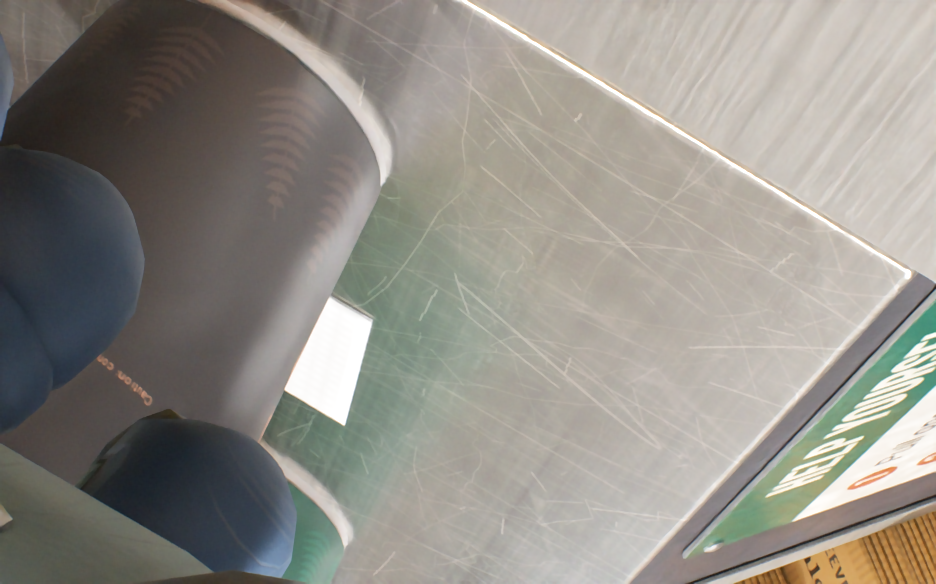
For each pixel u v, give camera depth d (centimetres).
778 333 40.4
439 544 57.5
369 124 41.8
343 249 41.9
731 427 44.2
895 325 48.5
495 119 39.5
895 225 35.8
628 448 47.3
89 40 41.3
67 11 44.5
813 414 53.7
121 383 37.4
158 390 37.8
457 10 37.4
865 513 70.1
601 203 40.0
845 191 35.8
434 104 40.2
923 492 70.6
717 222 38.5
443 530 56.5
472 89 39.1
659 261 40.5
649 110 37.0
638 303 42.2
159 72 39.9
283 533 12.6
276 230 39.8
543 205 41.1
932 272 36.3
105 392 37.2
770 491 59.4
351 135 41.3
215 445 12.5
